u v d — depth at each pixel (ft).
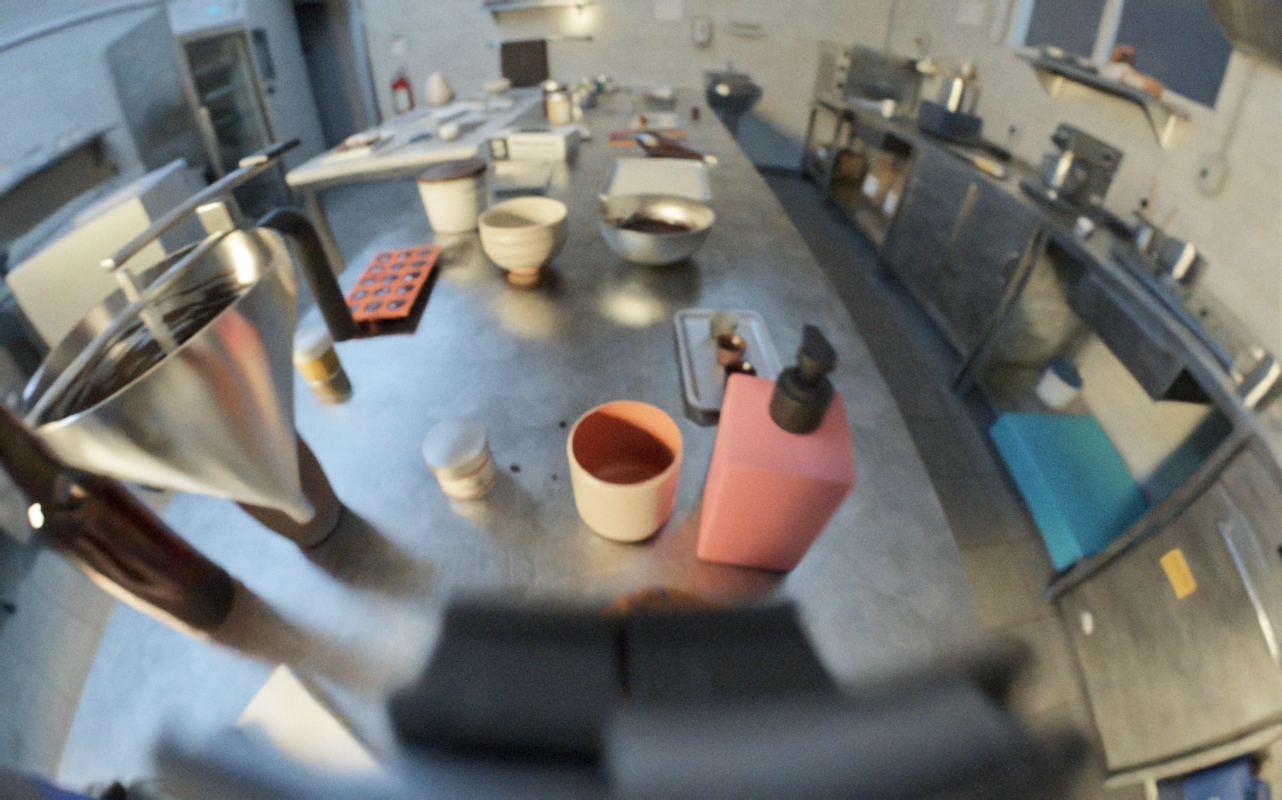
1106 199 4.131
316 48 11.849
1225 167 2.057
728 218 2.582
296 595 0.941
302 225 0.751
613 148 3.743
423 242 2.336
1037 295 4.517
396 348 1.651
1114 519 3.480
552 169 3.204
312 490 0.962
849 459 0.788
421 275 1.936
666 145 3.423
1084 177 3.729
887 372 6.126
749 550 0.995
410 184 12.025
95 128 4.303
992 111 6.184
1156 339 2.364
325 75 12.709
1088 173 3.802
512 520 1.148
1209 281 2.680
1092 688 2.645
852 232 9.783
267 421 0.561
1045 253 3.869
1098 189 3.786
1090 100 3.909
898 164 9.613
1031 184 4.431
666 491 0.991
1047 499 3.806
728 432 0.837
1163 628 2.033
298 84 10.112
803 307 1.900
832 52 8.879
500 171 3.264
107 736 0.528
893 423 1.418
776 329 1.772
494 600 0.192
